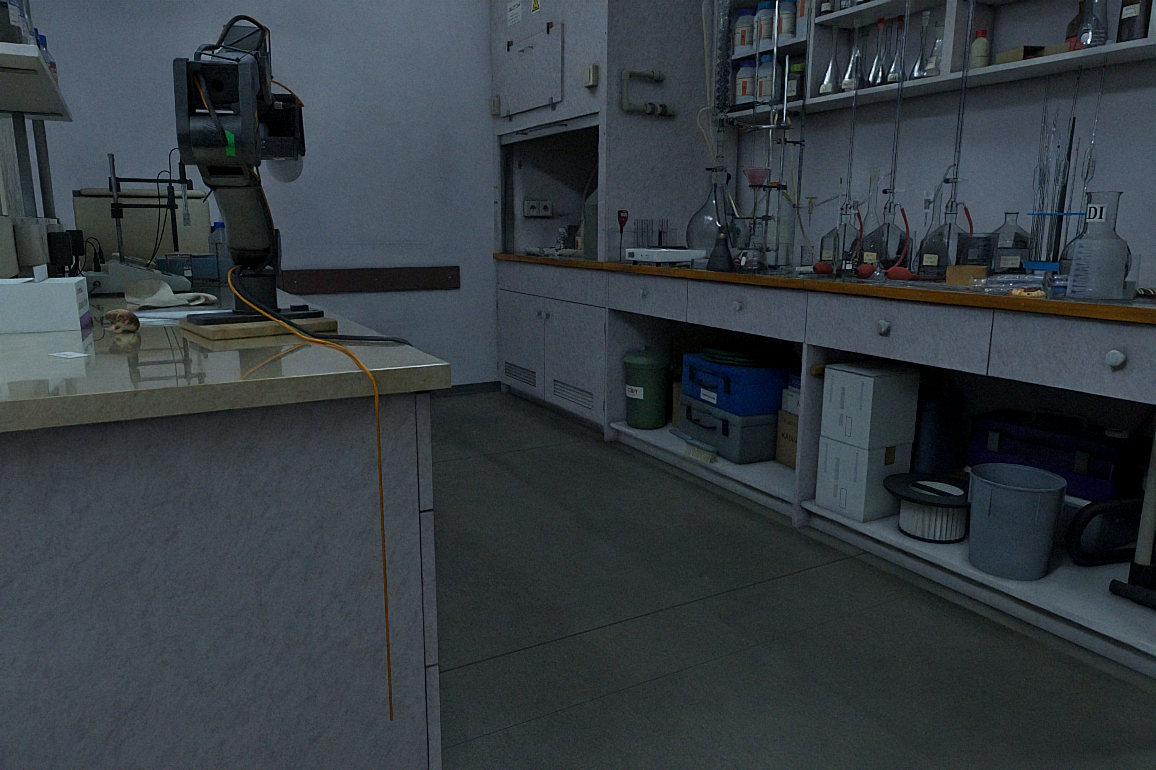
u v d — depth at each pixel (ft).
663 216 11.631
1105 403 7.886
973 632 6.308
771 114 9.539
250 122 3.112
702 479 10.070
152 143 11.811
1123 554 6.897
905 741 4.967
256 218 3.617
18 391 2.492
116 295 5.777
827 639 6.188
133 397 2.530
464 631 6.278
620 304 11.071
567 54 11.640
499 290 14.675
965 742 4.961
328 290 13.377
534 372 13.798
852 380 7.756
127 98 11.558
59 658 2.617
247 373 2.811
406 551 3.162
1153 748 4.914
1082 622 5.955
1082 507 6.633
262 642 2.942
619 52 10.803
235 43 3.899
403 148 13.643
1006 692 5.497
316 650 3.050
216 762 2.937
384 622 3.170
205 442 2.721
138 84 11.594
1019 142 8.394
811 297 7.942
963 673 5.728
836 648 6.057
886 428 7.737
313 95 12.787
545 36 12.076
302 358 3.130
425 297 14.308
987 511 6.600
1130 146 7.478
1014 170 8.469
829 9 9.697
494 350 15.168
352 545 3.047
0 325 3.768
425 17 13.435
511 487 9.722
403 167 13.701
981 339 6.384
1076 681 5.635
